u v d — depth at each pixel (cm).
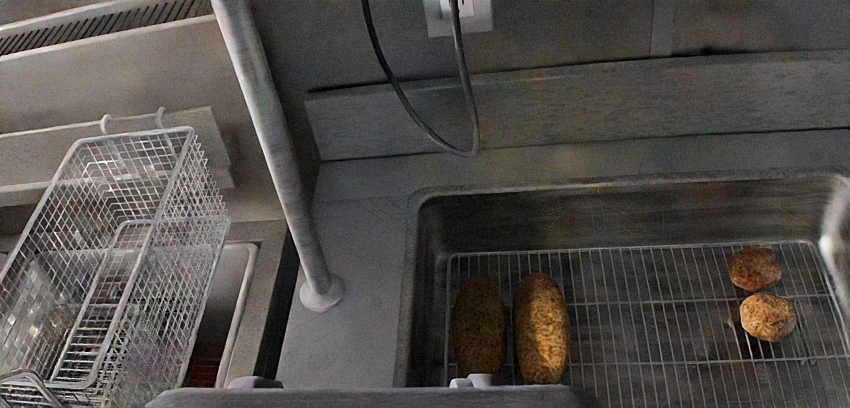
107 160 83.1
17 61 79.5
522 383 72.1
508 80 77.4
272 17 82.3
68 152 78.3
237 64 56.9
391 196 84.9
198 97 77.1
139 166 82.5
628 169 75.0
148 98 78.9
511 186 79.0
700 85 70.2
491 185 80.2
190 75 75.1
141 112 80.8
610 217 77.0
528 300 73.8
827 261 66.6
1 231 105.2
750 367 63.3
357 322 73.4
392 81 73.0
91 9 82.2
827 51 63.2
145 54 74.5
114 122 78.3
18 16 91.2
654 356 68.5
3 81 82.4
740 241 73.0
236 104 76.5
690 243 75.4
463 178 82.9
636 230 76.9
